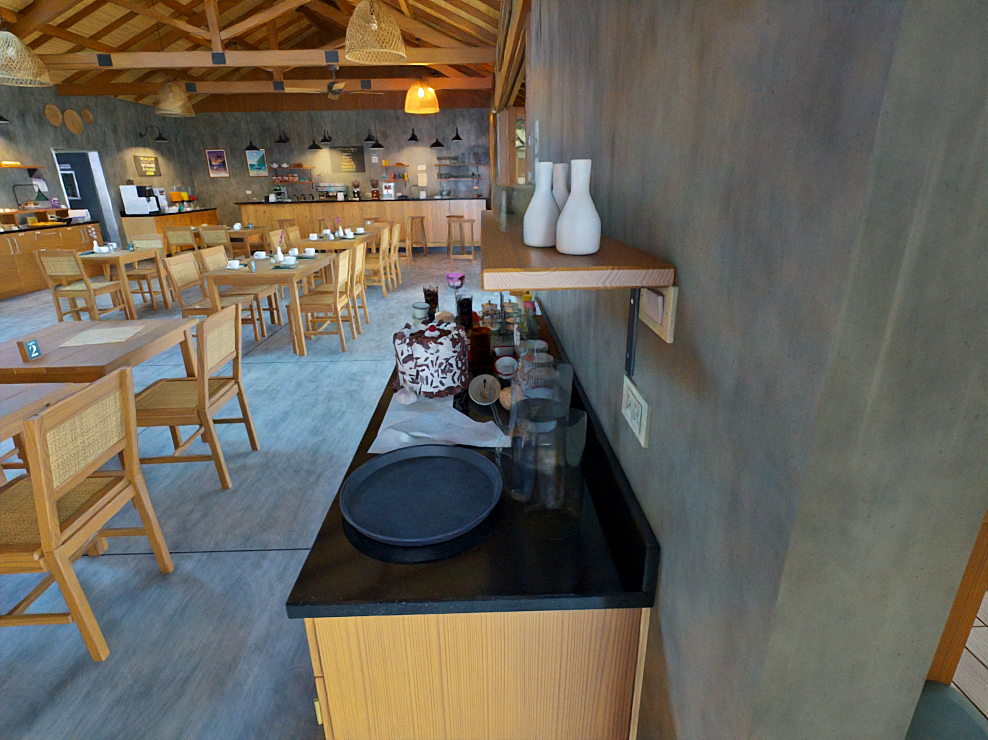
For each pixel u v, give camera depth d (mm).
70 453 1504
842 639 424
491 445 1089
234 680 1537
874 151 298
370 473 996
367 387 3700
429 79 8526
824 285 343
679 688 627
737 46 450
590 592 708
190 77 10222
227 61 6582
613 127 875
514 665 763
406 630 737
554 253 713
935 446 364
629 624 742
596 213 681
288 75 11736
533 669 767
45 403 1780
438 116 12085
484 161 12436
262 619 1750
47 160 8256
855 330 334
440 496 922
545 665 765
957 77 286
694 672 579
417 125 12140
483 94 10876
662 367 660
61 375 2135
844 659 431
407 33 8323
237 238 12916
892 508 381
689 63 554
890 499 378
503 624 737
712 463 520
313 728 1398
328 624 730
